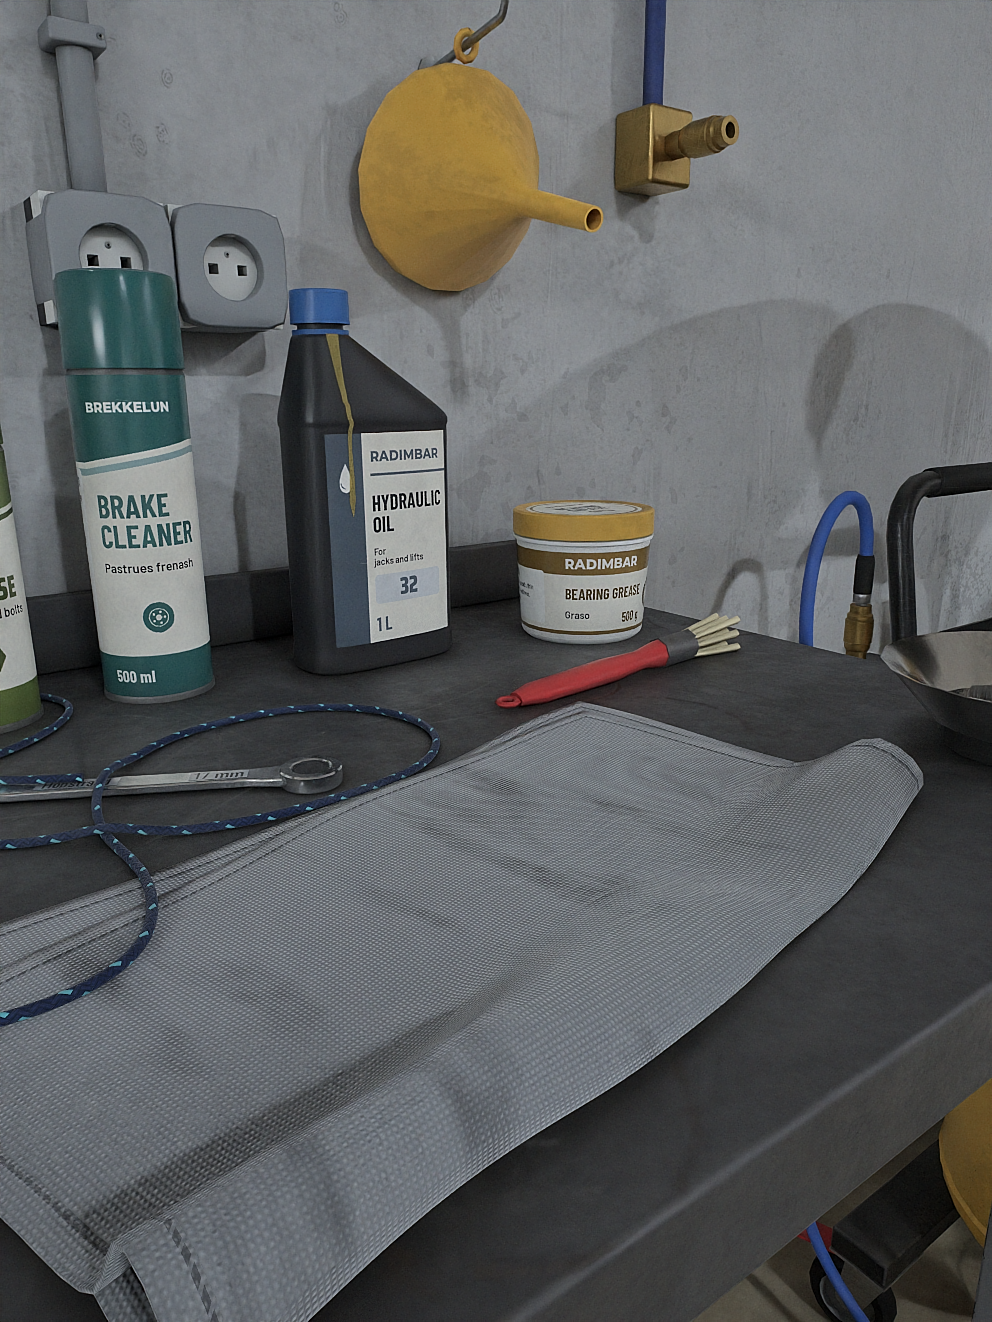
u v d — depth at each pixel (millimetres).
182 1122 232
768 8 889
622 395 887
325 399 565
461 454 796
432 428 614
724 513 1007
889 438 1154
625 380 885
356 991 284
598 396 870
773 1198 237
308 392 564
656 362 903
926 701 462
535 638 701
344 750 484
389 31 682
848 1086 250
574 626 676
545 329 819
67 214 543
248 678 608
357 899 336
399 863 361
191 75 612
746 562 1046
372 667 621
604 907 321
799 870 356
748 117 904
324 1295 180
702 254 907
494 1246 203
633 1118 238
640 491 927
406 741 496
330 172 679
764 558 1063
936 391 1192
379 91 687
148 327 512
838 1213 1299
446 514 642
